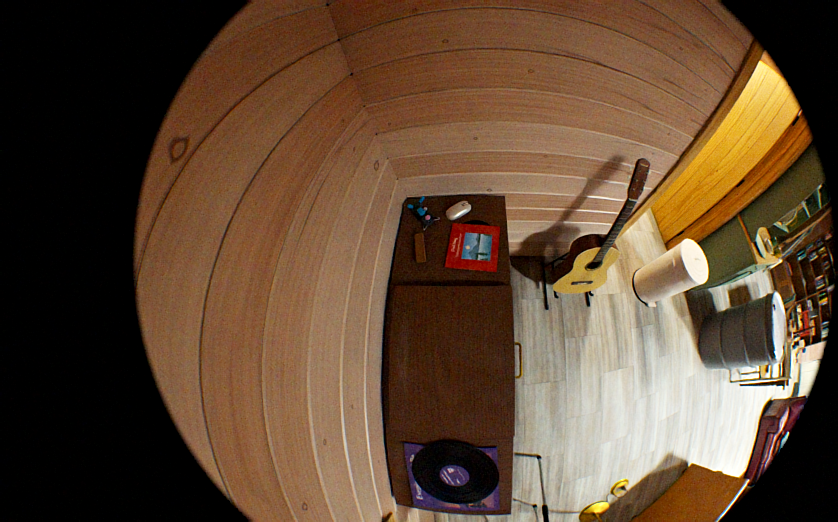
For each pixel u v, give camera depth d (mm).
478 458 455
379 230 655
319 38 171
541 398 1156
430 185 835
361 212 535
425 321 618
